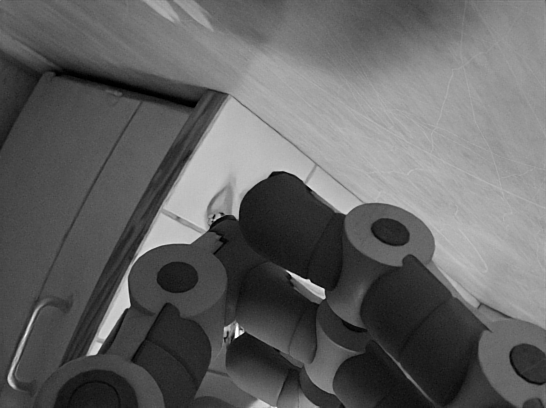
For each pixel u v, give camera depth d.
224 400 0.482
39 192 0.586
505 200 0.256
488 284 0.565
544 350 0.100
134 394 0.096
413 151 0.263
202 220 0.383
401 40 0.154
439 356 0.100
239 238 0.138
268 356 0.155
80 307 0.423
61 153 0.581
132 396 0.096
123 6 0.256
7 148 0.789
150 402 0.098
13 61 0.836
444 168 0.262
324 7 0.156
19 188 0.651
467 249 0.441
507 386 0.091
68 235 0.486
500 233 0.325
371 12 0.145
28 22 0.462
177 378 0.109
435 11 0.127
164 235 0.364
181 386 0.110
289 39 0.199
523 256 0.348
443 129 0.211
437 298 0.102
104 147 0.500
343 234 0.109
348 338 0.129
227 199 0.392
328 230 0.110
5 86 0.847
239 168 0.387
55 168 0.576
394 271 0.106
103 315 0.354
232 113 0.360
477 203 0.290
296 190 0.113
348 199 0.490
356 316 0.117
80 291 0.432
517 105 0.155
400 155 0.283
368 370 0.126
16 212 0.623
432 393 0.104
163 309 0.114
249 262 0.138
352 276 0.111
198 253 0.130
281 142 0.405
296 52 0.210
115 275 0.360
